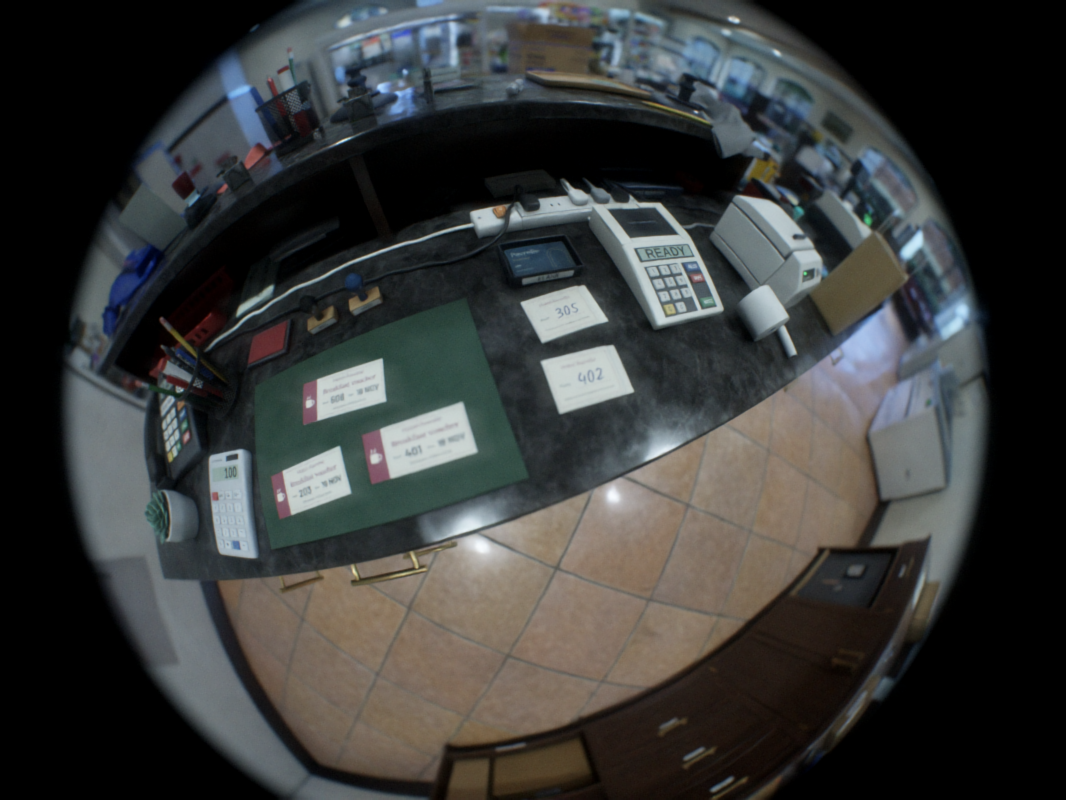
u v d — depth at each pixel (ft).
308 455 0.894
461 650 2.877
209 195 0.511
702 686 2.103
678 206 1.465
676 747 1.246
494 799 1.112
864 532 3.206
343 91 2.291
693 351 1.104
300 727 1.737
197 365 0.669
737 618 2.985
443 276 1.168
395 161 1.190
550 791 1.186
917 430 2.144
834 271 1.045
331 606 2.901
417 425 0.949
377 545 0.827
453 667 2.773
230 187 0.549
